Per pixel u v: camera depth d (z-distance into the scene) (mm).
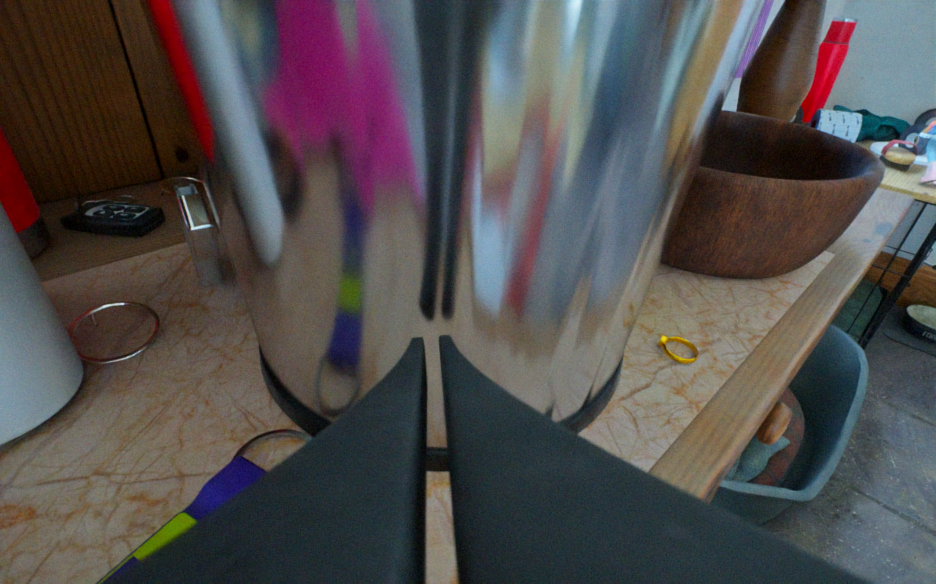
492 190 126
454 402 87
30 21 337
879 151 1452
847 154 355
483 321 153
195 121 145
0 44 332
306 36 107
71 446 200
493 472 60
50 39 348
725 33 128
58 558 163
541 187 128
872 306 1808
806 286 336
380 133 117
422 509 74
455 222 131
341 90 113
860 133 1540
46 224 357
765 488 921
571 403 201
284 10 105
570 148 123
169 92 411
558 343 170
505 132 117
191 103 140
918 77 1700
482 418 78
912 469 1290
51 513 176
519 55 107
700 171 292
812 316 309
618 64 114
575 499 53
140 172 421
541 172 125
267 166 133
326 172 127
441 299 147
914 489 1239
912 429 1407
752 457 1141
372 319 155
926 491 1236
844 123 1376
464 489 57
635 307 195
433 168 121
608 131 124
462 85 109
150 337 253
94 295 286
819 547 1097
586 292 160
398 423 78
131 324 266
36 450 197
